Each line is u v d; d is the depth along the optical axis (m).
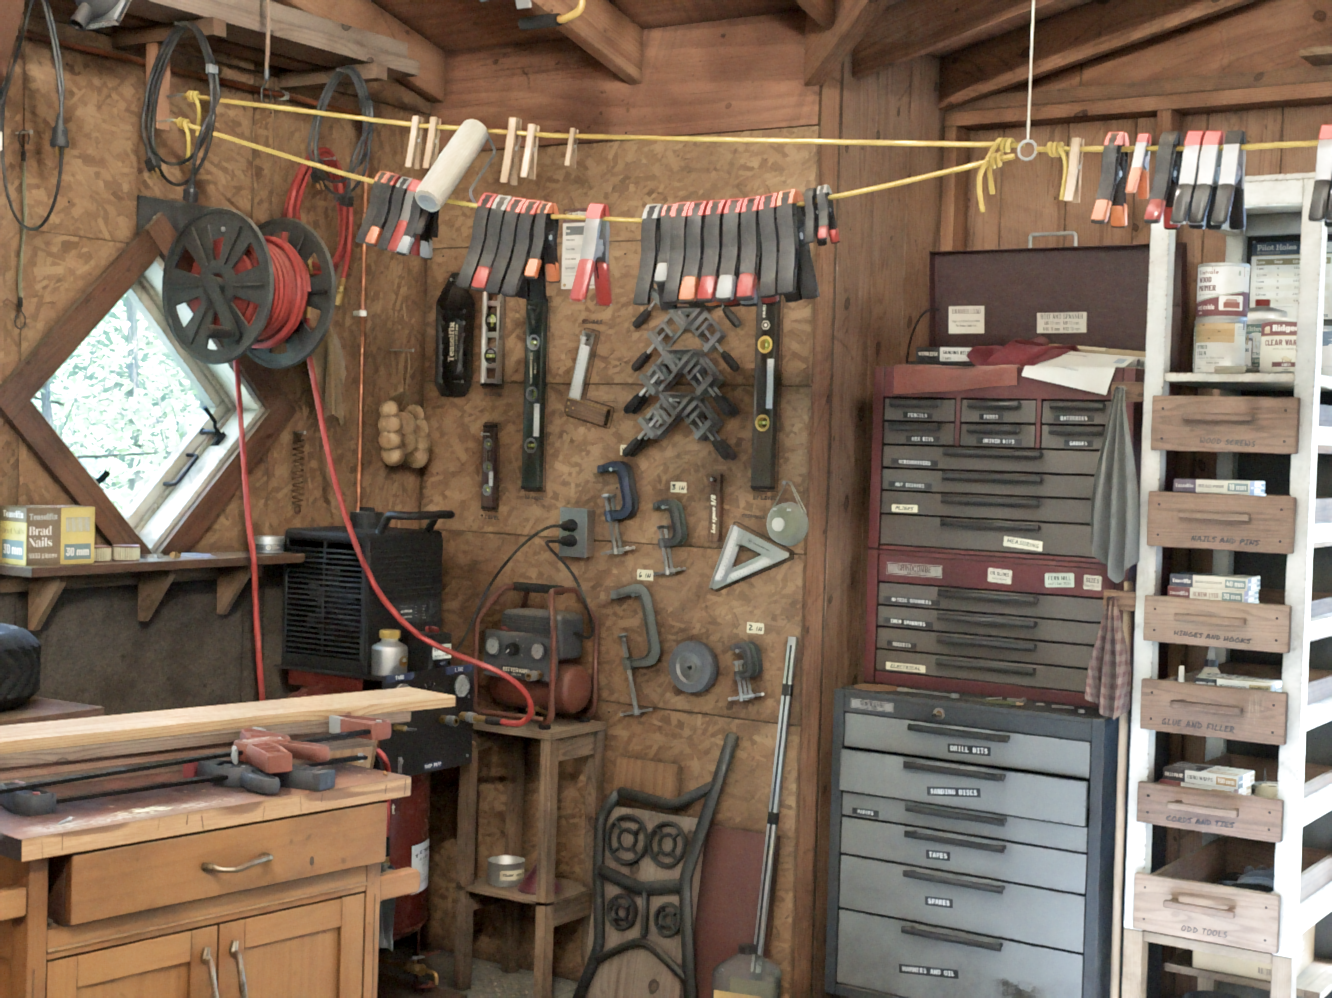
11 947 2.570
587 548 4.833
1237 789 3.970
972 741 4.324
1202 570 4.770
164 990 2.722
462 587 5.107
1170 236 4.024
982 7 4.412
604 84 4.822
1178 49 4.790
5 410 4.016
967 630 4.479
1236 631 3.927
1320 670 4.387
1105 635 4.095
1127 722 4.136
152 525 4.458
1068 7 4.802
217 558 4.367
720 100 4.628
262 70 4.621
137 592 4.363
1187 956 4.380
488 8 4.791
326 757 2.933
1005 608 4.424
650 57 4.742
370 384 4.995
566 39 4.888
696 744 4.690
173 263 4.316
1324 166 2.855
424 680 4.504
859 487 4.740
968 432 4.471
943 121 5.054
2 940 2.585
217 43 4.333
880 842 4.459
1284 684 3.894
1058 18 4.832
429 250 3.828
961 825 4.342
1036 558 4.379
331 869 2.913
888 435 4.589
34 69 4.066
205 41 4.020
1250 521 3.908
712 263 3.420
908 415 4.558
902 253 4.884
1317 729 4.416
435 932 5.175
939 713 4.367
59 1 3.959
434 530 4.737
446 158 3.650
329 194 4.835
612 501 4.799
